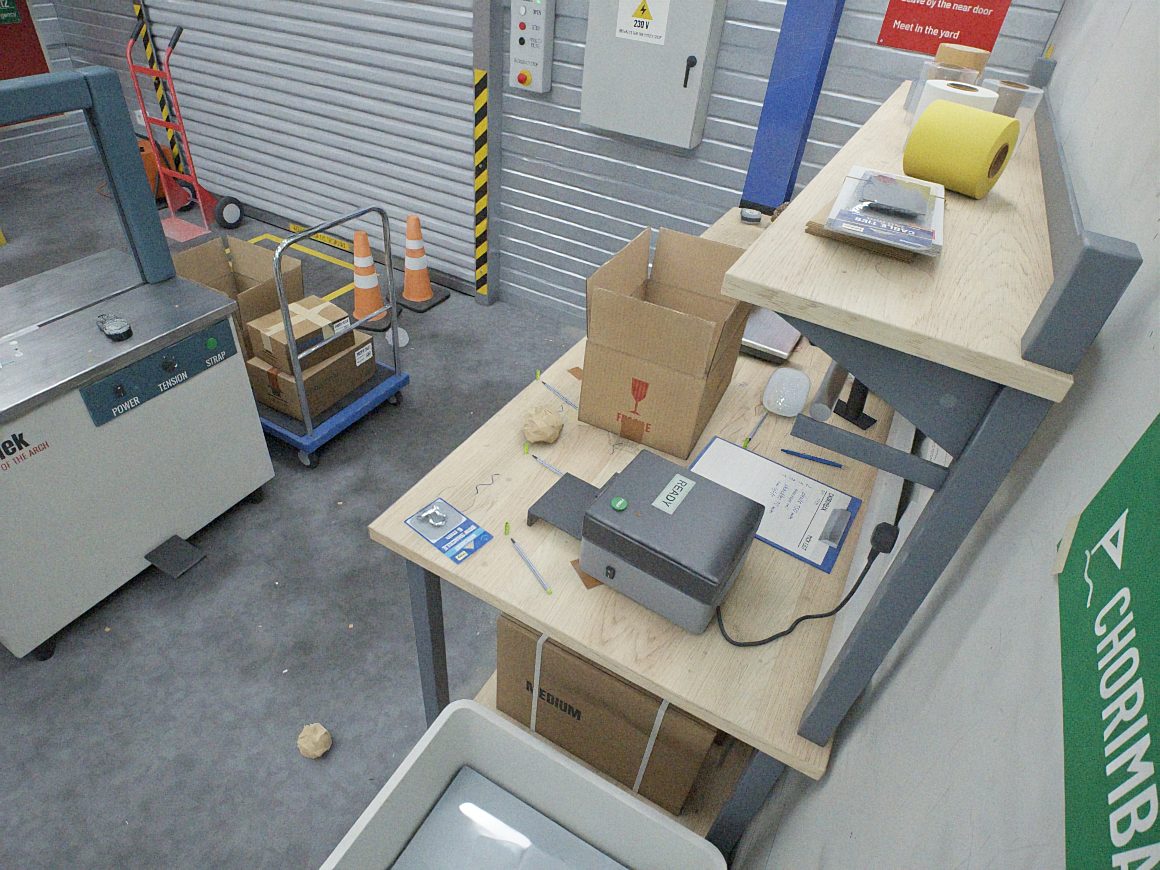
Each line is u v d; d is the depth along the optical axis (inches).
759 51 95.05
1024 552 20.62
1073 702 13.76
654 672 38.01
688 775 53.46
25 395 58.49
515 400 57.33
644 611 41.28
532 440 52.29
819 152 97.69
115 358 64.31
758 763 38.69
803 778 42.34
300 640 76.48
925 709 23.90
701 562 37.24
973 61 52.88
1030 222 31.13
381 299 132.20
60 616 69.63
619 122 104.59
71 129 182.77
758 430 56.81
